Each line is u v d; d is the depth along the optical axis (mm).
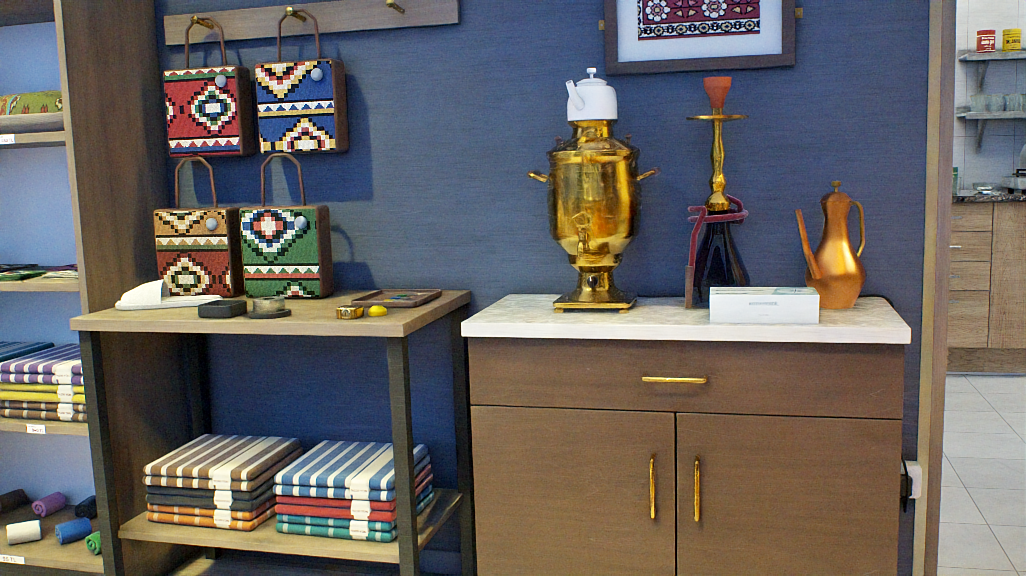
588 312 2119
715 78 2063
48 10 2472
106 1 2386
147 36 2553
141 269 2538
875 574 1924
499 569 2135
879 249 2205
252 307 2289
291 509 2245
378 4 2400
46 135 2290
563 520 2079
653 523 2028
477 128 2405
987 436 3658
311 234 2369
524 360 2046
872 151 2177
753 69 2216
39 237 2778
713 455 1973
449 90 2409
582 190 2050
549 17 2318
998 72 4890
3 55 2718
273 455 2398
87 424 2416
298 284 2399
